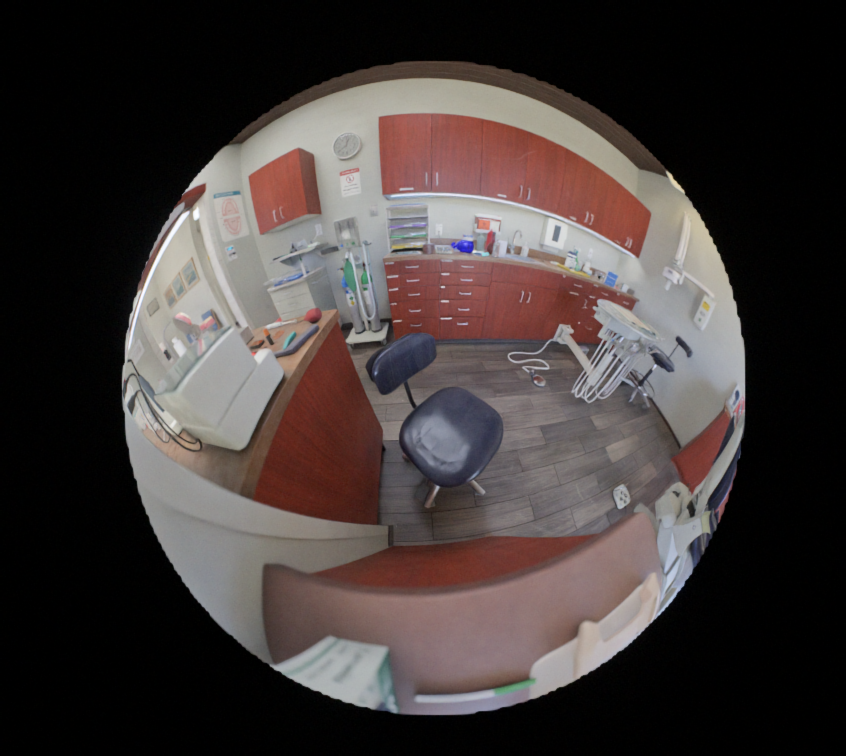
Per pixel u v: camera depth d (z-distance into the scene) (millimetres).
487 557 332
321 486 371
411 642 79
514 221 1340
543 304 1507
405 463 1044
